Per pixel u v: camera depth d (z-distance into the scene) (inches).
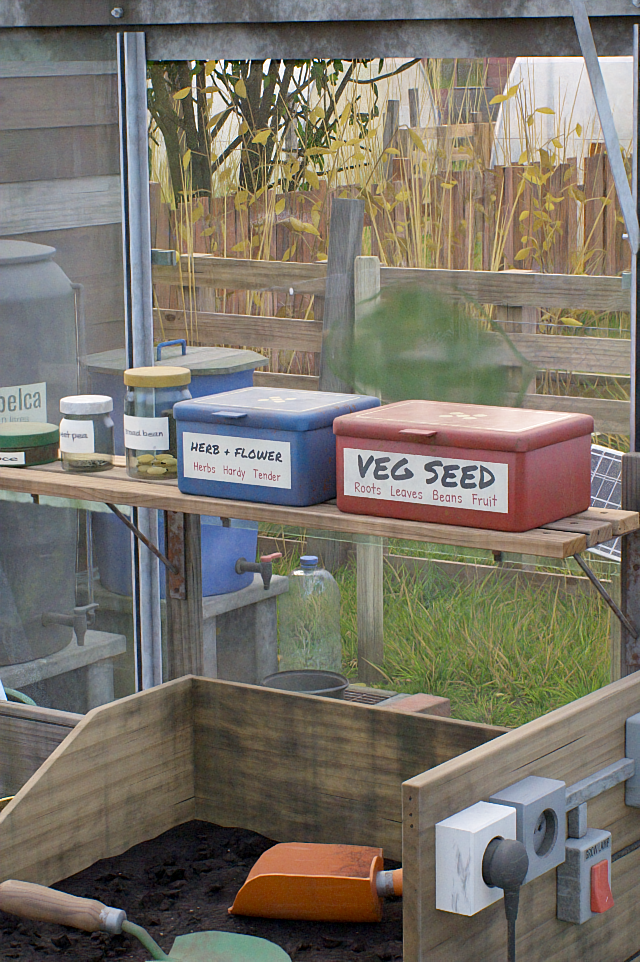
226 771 105.20
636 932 91.44
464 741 97.95
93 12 107.88
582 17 89.08
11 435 104.01
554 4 94.95
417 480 90.89
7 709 113.20
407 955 78.76
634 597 94.27
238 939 90.17
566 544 87.52
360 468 92.27
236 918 94.87
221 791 105.53
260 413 94.49
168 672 108.31
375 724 100.32
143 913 95.58
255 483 95.20
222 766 105.28
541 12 95.33
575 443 91.45
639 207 94.68
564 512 91.22
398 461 91.24
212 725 105.24
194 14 104.79
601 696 87.58
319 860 95.89
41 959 90.67
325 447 94.92
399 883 93.34
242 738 104.41
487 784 81.10
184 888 98.98
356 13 100.15
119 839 102.39
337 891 92.60
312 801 102.79
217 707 104.93
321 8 101.07
